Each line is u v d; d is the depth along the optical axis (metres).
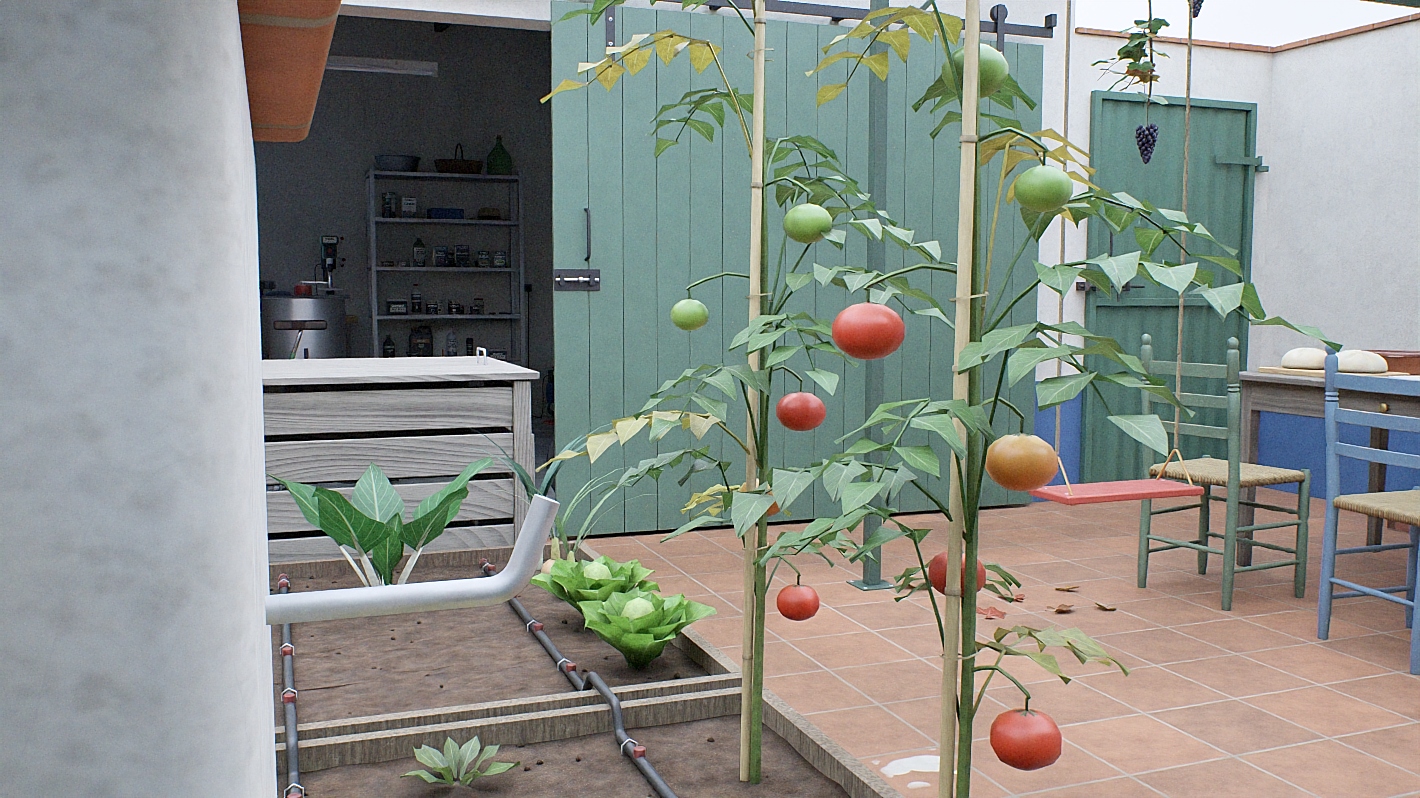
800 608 1.514
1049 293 5.928
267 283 9.237
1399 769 2.618
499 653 2.168
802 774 1.629
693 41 1.516
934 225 5.540
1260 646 3.544
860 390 5.475
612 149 4.962
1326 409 3.556
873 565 4.262
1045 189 1.038
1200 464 4.249
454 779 1.603
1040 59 5.669
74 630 0.154
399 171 9.225
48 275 0.150
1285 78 6.235
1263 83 6.303
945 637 1.109
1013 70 5.621
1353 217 5.869
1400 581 4.343
